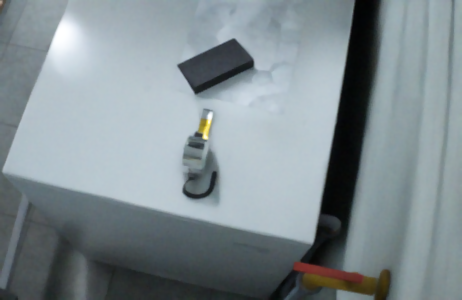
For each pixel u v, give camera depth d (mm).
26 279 1839
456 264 538
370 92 1277
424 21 897
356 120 1391
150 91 1161
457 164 608
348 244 1127
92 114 1140
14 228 1770
